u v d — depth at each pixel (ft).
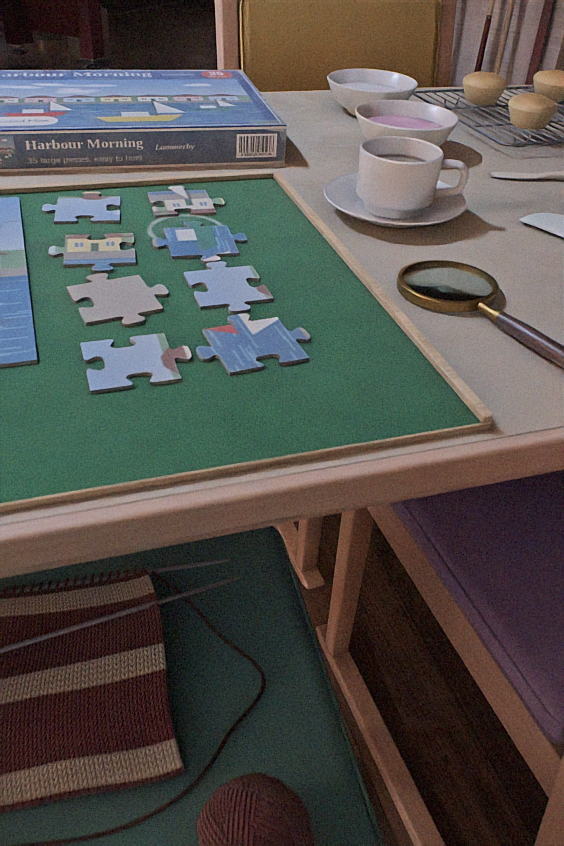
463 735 3.639
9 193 2.442
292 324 1.866
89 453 1.436
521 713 2.269
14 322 1.786
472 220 2.519
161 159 2.758
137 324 1.823
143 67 13.987
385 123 3.085
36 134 2.605
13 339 1.726
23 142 2.610
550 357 1.798
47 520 1.320
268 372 1.690
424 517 2.680
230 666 2.133
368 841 1.790
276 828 1.560
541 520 2.670
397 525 2.886
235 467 1.435
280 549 2.529
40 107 2.805
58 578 2.355
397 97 3.321
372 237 2.364
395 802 3.335
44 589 2.316
